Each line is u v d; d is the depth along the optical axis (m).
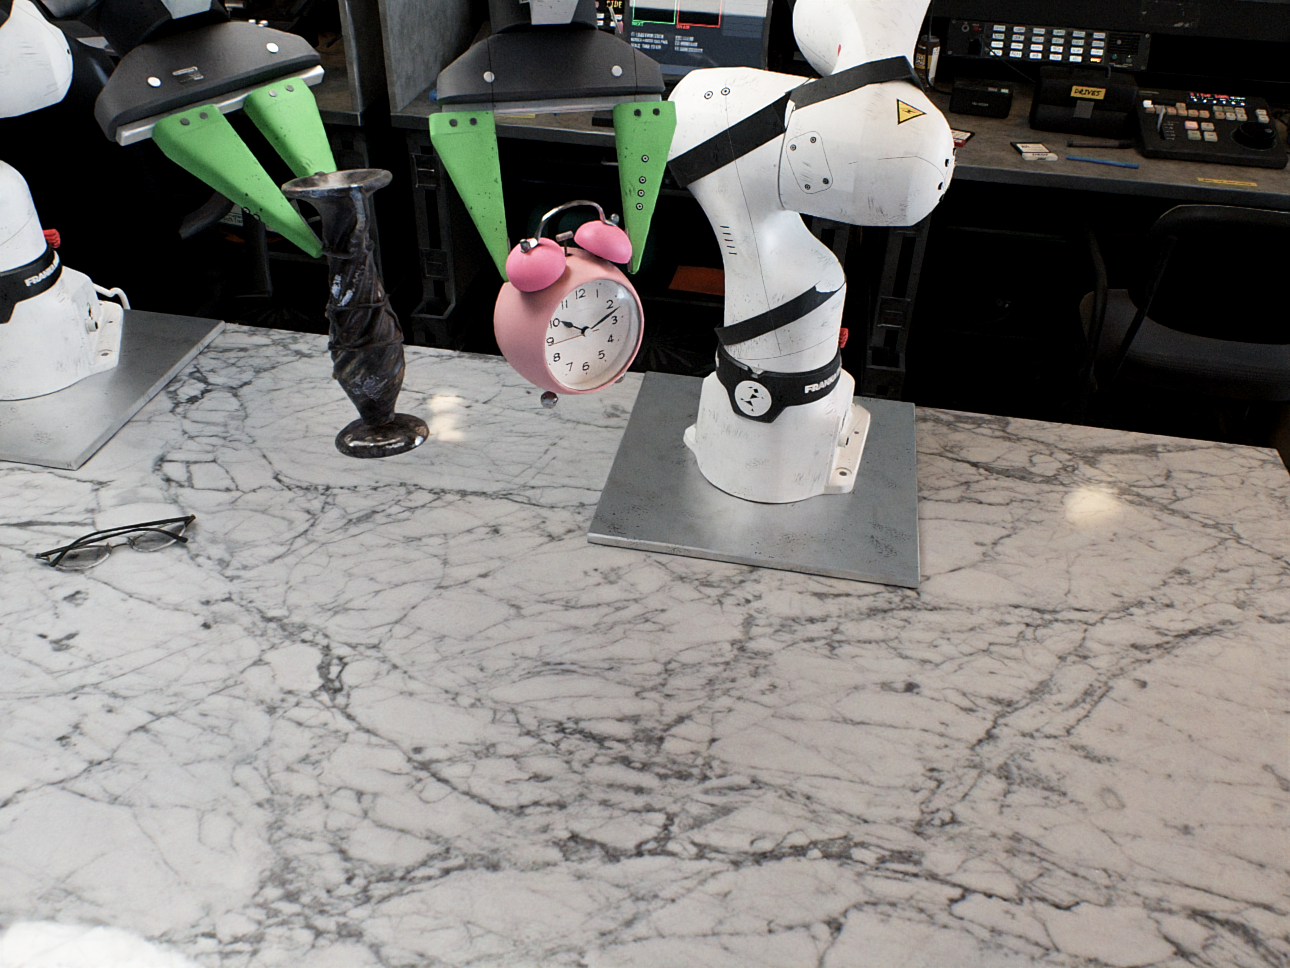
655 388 1.243
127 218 1.997
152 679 0.878
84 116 1.849
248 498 1.074
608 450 1.161
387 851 0.757
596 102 0.643
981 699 0.889
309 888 0.732
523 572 0.998
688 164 0.937
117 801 0.783
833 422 1.049
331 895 0.728
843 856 0.765
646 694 0.882
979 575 1.015
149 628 0.925
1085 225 2.355
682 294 3.134
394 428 0.619
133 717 0.846
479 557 1.013
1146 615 0.977
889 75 0.876
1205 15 2.637
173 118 0.575
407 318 2.969
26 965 0.683
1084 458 1.177
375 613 0.948
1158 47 2.772
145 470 1.106
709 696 0.883
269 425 1.179
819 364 1.012
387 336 0.597
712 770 0.822
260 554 1.007
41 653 0.898
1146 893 0.749
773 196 0.920
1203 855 0.775
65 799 0.783
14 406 1.172
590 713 0.864
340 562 1.001
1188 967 0.706
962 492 1.119
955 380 3.067
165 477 1.097
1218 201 2.274
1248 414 2.969
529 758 0.826
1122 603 0.989
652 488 1.089
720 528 1.040
